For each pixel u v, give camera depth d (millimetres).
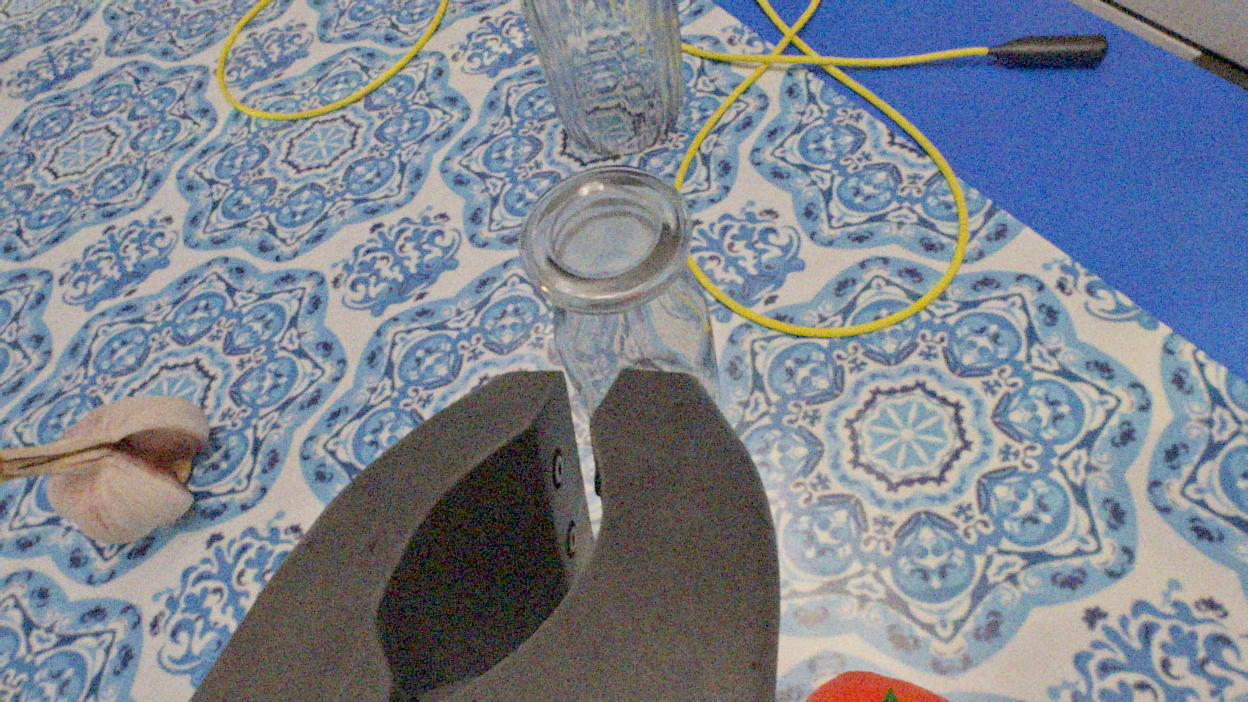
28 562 276
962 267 276
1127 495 226
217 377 306
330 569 90
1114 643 207
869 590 224
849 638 218
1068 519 225
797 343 271
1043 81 317
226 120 394
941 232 286
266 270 333
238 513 272
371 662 78
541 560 134
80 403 311
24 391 320
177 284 338
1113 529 222
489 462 112
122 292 341
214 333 319
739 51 357
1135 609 210
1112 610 211
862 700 175
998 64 327
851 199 301
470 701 74
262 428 290
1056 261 271
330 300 318
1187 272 261
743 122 332
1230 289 256
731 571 85
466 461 109
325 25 425
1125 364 247
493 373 286
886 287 277
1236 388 237
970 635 214
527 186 334
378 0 429
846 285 280
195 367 311
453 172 346
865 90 327
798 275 286
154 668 248
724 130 332
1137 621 209
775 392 262
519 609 130
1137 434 235
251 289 329
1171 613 208
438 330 300
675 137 334
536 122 354
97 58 446
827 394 259
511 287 306
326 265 329
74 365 323
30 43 467
